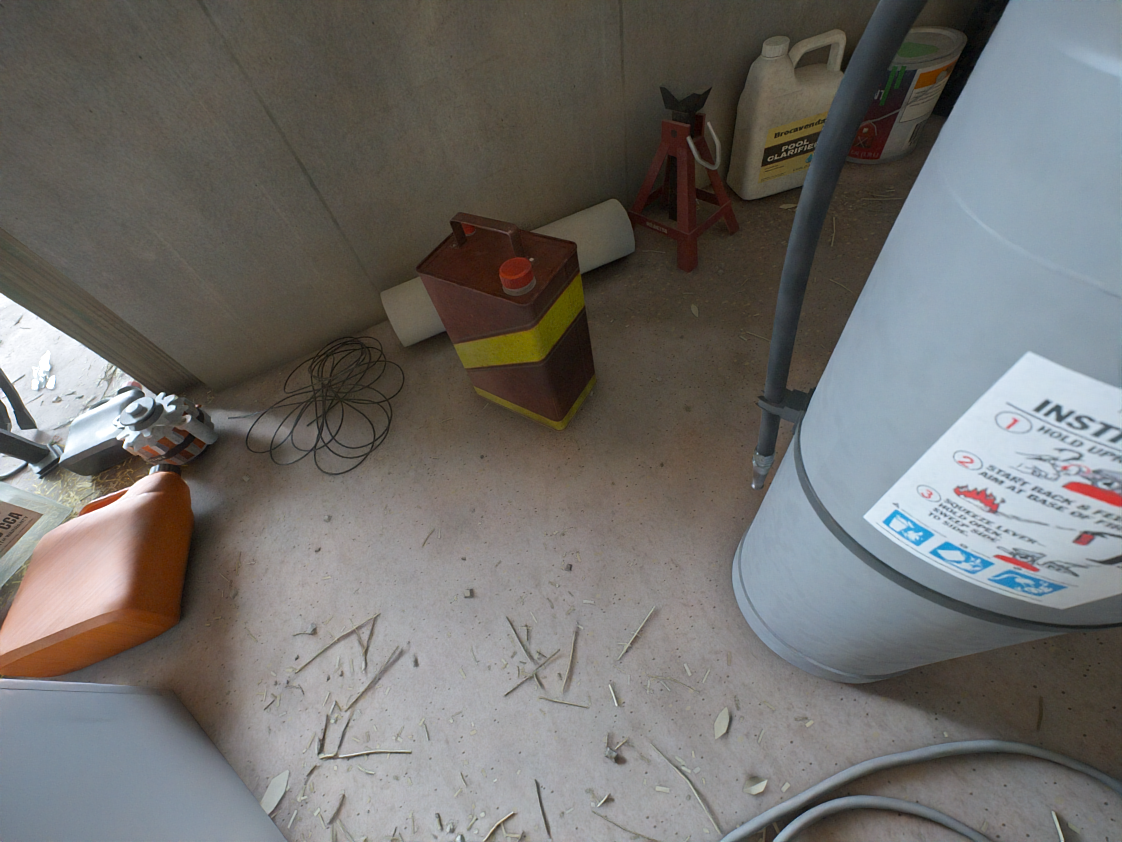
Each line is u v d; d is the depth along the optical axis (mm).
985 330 171
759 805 481
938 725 493
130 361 965
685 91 821
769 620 514
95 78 625
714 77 942
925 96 949
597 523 690
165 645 705
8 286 802
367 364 986
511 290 583
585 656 590
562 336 666
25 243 720
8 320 1384
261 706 628
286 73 688
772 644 542
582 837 492
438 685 602
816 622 422
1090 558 200
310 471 848
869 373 238
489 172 907
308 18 656
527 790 523
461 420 851
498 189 938
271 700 630
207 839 471
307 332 1003
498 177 921
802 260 268
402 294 902
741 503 666
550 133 897
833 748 496
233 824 509
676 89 818
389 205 879
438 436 839
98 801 437
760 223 1012
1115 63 122
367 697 610
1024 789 459
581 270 958
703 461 715
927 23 1049
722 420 750
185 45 632
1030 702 492
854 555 311
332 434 890
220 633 700
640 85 897
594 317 940
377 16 681
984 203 160
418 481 792
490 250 647
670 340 867
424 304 899
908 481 237
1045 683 499
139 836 430
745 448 714
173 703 635
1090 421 160
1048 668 505
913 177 1004
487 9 724
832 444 288
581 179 992
